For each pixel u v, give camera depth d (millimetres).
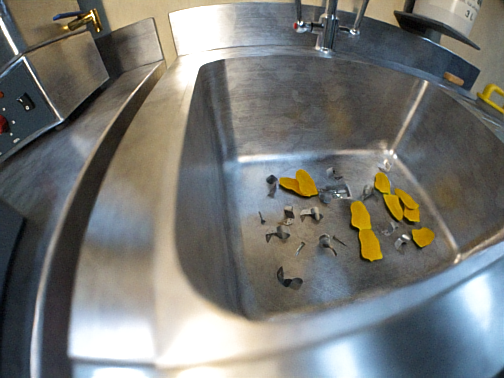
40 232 85
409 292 71
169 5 196
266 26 271
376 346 61
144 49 254
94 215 90
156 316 67
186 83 182
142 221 87
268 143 427
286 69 279
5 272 67
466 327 60
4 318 55
